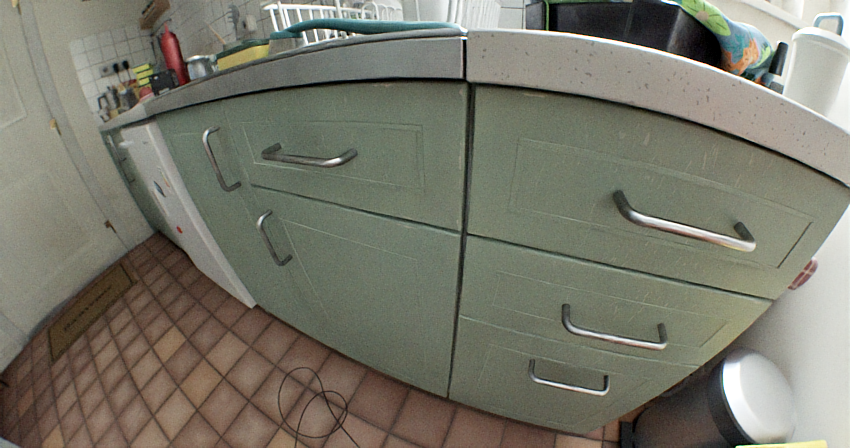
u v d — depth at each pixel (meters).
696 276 0.185
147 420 0.522
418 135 0.229
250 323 0.931
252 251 0.573
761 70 0.139
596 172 0.184
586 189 0.196
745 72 0.157
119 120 0.576
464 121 0.207
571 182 0.198
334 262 0.420
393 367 0.628
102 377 0.583
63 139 0.742
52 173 0.712
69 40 0.586
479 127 0.205
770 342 0.330
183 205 0.623
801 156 0.080
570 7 0.201
